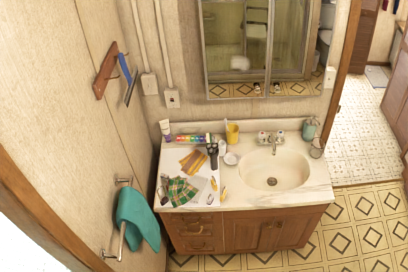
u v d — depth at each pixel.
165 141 1.720
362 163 2.493
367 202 2.216
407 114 2.399
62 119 0.744
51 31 0.662
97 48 0.988
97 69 0.982
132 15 1.215
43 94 0.644
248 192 1.457
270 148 1.640
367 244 1.962
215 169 1.552
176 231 1.665
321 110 1.634
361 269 1.831
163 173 1.489
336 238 2.041
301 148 1.622
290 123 1.671
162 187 1.361
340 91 1.512
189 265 2.004
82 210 0.830
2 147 0.465
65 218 0.718
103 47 1.046
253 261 1.994
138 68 1.431
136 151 1.476
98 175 0.981
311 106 1.613
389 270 1.774
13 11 0.484
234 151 1.640
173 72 1.454
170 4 1.184
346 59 1.357
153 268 1.613
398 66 2.476
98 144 0.998
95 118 0.979
